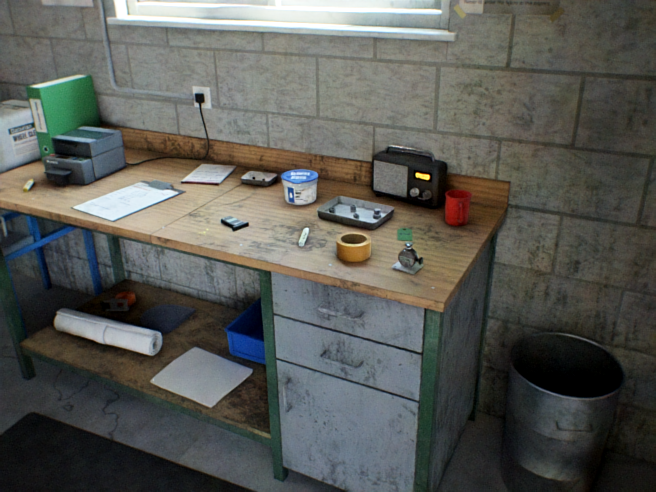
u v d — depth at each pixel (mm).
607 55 1796
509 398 2044
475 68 1982
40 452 2338
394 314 1683
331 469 2051
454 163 2140
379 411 1849
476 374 2365
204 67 2456
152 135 2693
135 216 2075
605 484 2168
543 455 1966
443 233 1918
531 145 1996
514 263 2185
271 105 2384
